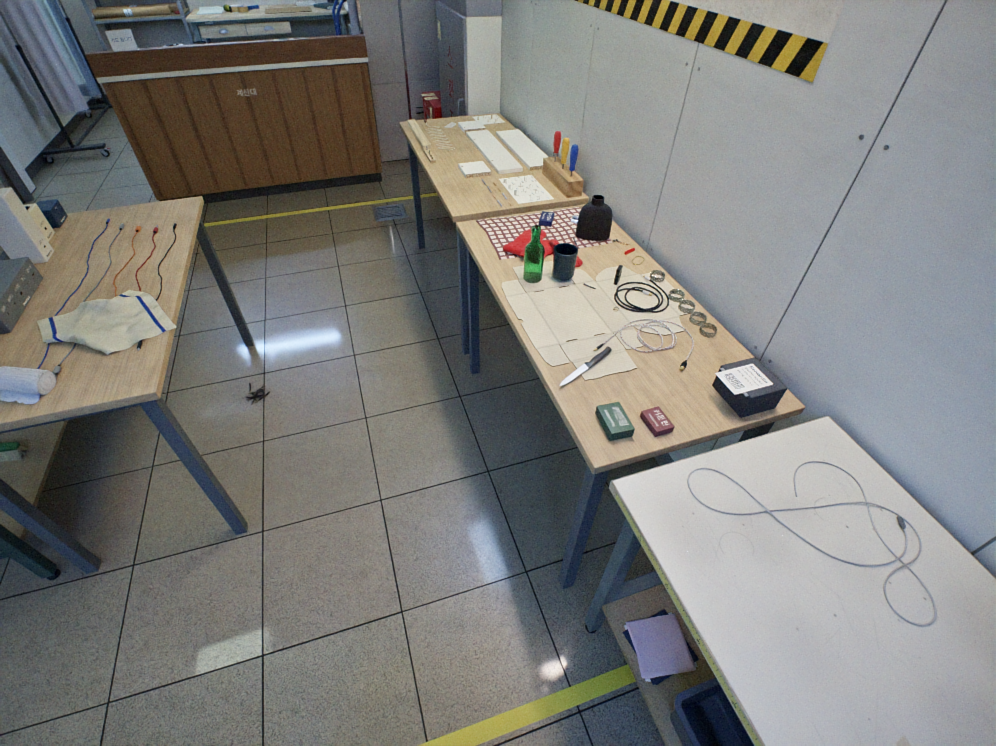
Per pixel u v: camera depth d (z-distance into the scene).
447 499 1.905
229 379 2.356
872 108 0.951
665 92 1.519
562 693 1.439
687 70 1.408
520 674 1.474
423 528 1.816
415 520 1.838
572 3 1.917
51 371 1.280
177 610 1.588
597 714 1.402
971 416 0.899
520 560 1.732
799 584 0.884
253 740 1.343
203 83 3.180
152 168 3.411
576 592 1.654
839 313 1.117
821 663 0.790
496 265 1.677
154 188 3.499
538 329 1.428
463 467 2.013
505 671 1.480
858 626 0.831
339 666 1.482
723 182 1.372
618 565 1.201
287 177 3.742
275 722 1.375
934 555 0.925
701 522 0.972
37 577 1.652
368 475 1.978
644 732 1.371
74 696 1.404
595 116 1.939
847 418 1.154
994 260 0.815
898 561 0.916
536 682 1.460
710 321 1.472
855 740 0.714
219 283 2.252
